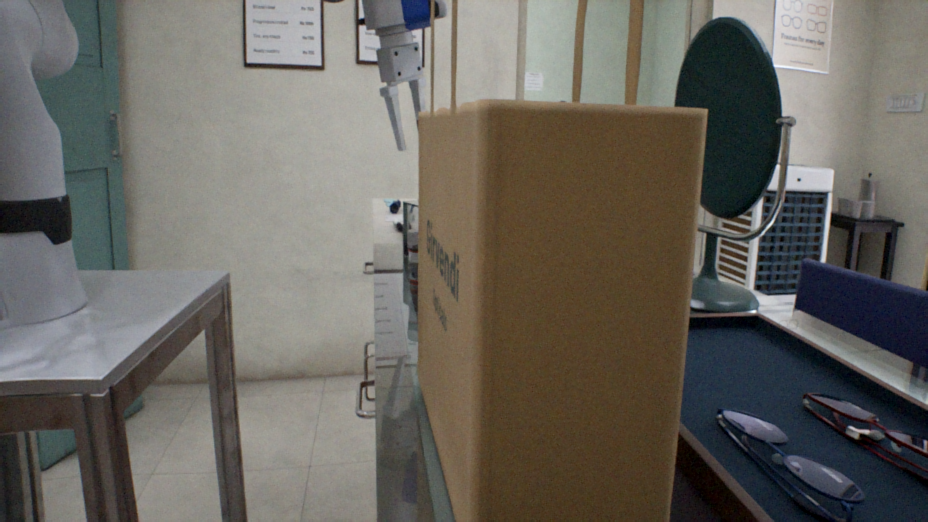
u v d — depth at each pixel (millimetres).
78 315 721
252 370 2680
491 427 238
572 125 224
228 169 2497
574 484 254
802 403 412
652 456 262
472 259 242
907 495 307
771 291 2815
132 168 2403
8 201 663
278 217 2581
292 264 2632
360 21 819
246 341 2649
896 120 2987
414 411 432
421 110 883
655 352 252
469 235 250
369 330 2769
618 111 227
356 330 2754
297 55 2464
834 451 352
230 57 2416
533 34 5495
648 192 238
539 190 225
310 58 2478
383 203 1522
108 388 573
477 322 233
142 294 826
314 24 2456
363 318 2751
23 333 651
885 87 3051
